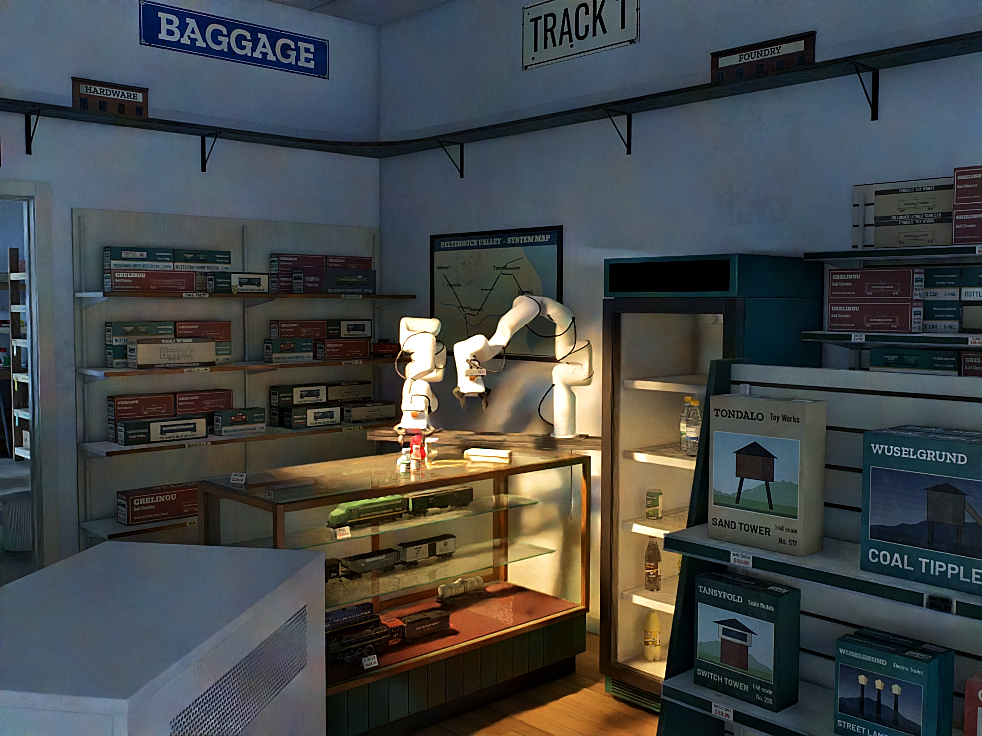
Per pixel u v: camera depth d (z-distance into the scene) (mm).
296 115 5408
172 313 4956
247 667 2063
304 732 2409
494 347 4143
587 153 4603
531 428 4946
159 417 4823
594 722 3676
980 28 3299
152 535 4936
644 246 4376
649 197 4346
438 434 4354
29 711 1618
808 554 1779
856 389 1879
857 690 1691
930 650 1660
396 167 5681
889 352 3450
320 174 5531
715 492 1889
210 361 4845
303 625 2393
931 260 3434
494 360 5128
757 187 3946
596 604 4668
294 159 5412
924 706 1610
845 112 3660
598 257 4577
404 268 5661
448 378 5408
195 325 4929
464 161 5243
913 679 1621
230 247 5158
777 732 1768
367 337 5659
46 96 4509
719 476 1881
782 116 3852
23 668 1723
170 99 4913
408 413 3898
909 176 3493
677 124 4221
